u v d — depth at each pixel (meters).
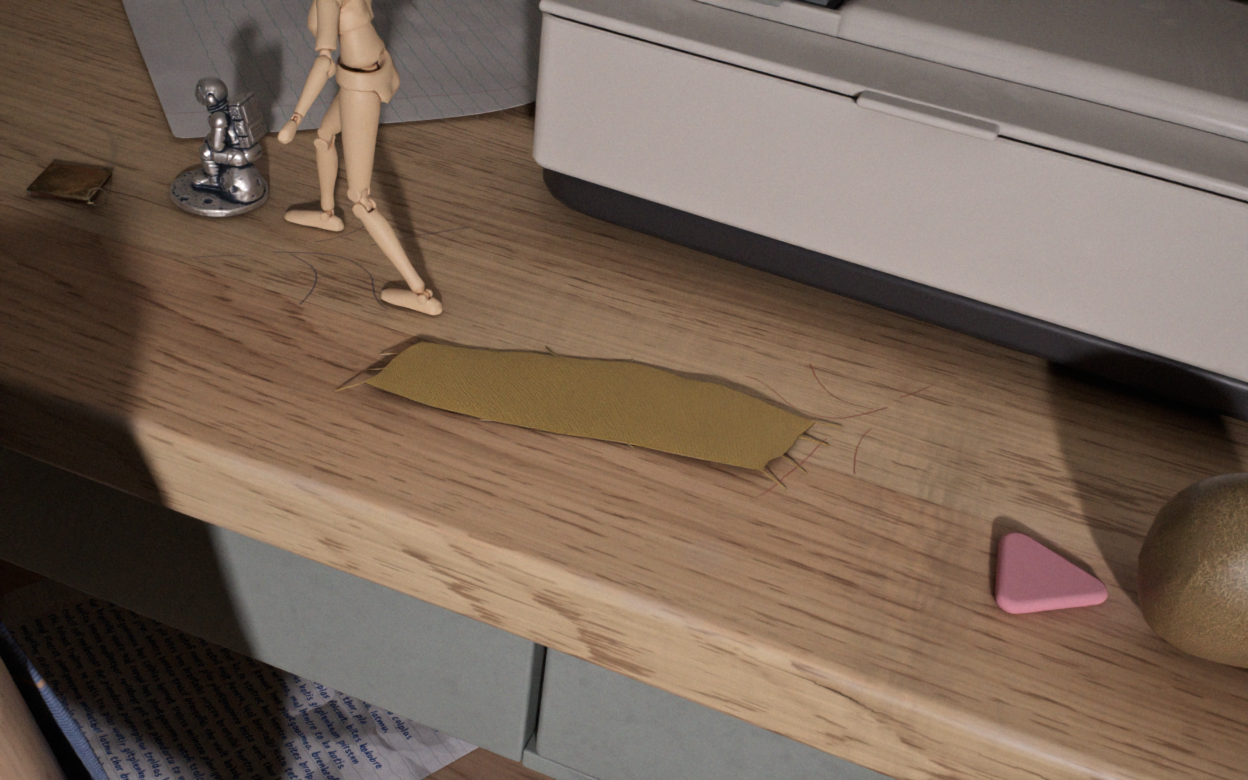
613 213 0.421
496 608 0.311
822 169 0.379
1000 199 0.362
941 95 0.363
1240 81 0.377
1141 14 0.418
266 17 0.545
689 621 0.291
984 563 0.317
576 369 0.363
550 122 0.410
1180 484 0.353
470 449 0.330
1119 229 0.353
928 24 0.388
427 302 0.376
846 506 0.329
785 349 0.386
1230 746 0.278
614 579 0.297
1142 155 0.344
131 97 0.472
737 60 0.373
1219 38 0.407
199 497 0.329
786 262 0.404
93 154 0.434
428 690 0.396
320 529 0.319
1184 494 0.288
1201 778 0.270
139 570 0.417
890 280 0.393
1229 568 0.271
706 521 0.318
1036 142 0.350
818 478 0.337
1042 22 0.400
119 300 0.366
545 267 0.409
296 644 0.408
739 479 0.333
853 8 0.394
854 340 0.394
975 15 0.398
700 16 0.393
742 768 0.360
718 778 0.366
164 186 0.422
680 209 0.407
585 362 0.366
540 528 0.309
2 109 0.452
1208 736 0.280
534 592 0.303
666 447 0.337
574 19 0.388
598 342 0.377
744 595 0.298
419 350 0.359
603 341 0.378
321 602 0.392
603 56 0.390
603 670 0.359
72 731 0.225
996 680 0.286
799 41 0.386
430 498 0.313
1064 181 0.352
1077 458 0.358
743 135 0.384
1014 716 0.278
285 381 0.344
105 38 0.511
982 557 0.319
